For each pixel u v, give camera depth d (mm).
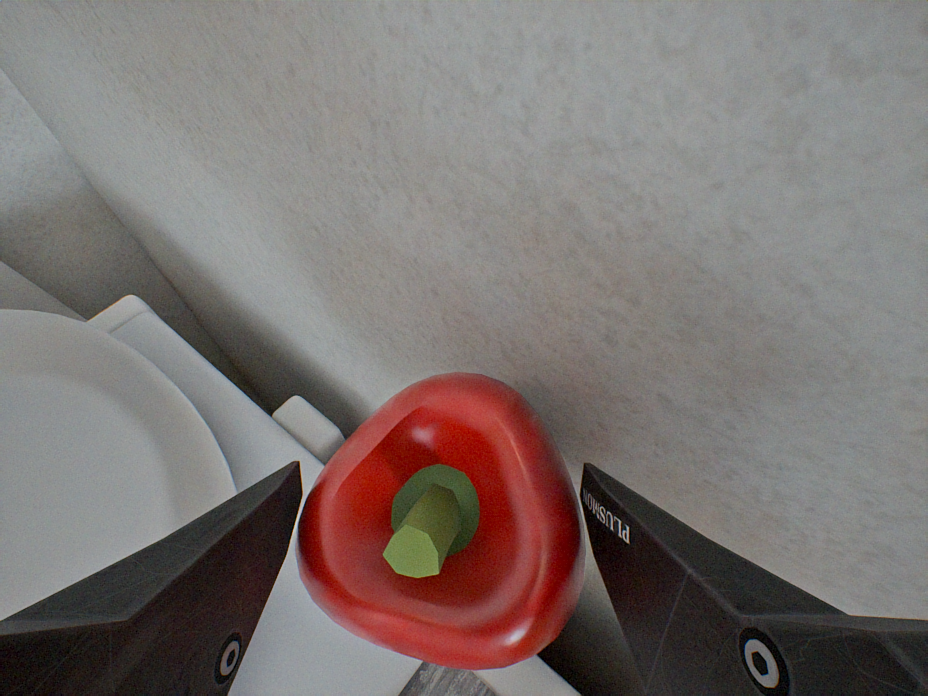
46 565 255
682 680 82
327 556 105
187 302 586
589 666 480
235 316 438
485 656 100
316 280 231
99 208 475
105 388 306
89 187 459
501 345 157
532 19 78
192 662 79
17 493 275
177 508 266
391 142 123
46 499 273
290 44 123
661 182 83
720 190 77
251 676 231
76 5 194
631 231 94
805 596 73
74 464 284
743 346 95
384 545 112
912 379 78
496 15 82
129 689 66
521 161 100
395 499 117
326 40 113
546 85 84
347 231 174
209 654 84
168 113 209
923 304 69
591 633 368
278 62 131
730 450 119
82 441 292
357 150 135
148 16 161
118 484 278
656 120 76
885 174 62
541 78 84
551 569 102
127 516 268
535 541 104
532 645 101
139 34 175
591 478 117
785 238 76
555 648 549
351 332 250
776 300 84
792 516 120
